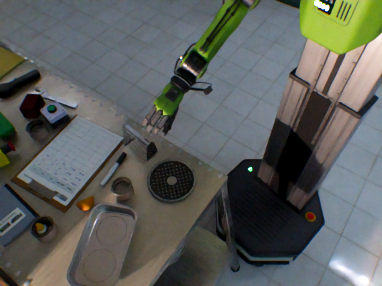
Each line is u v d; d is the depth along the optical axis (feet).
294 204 5.082
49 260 2.989
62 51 8.515
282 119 4.083
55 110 3.770
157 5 9.704
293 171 4.574
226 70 8.122
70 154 3.631
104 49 8.564
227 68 8.164
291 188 4.870
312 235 4.903
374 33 2.095
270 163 4.883
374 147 6.812
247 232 4.924
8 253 3.022
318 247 5.621
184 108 7.410
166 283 4.598
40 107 3.967
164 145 3.717
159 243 3.078
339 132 3.525
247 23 9.216
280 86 7.812
